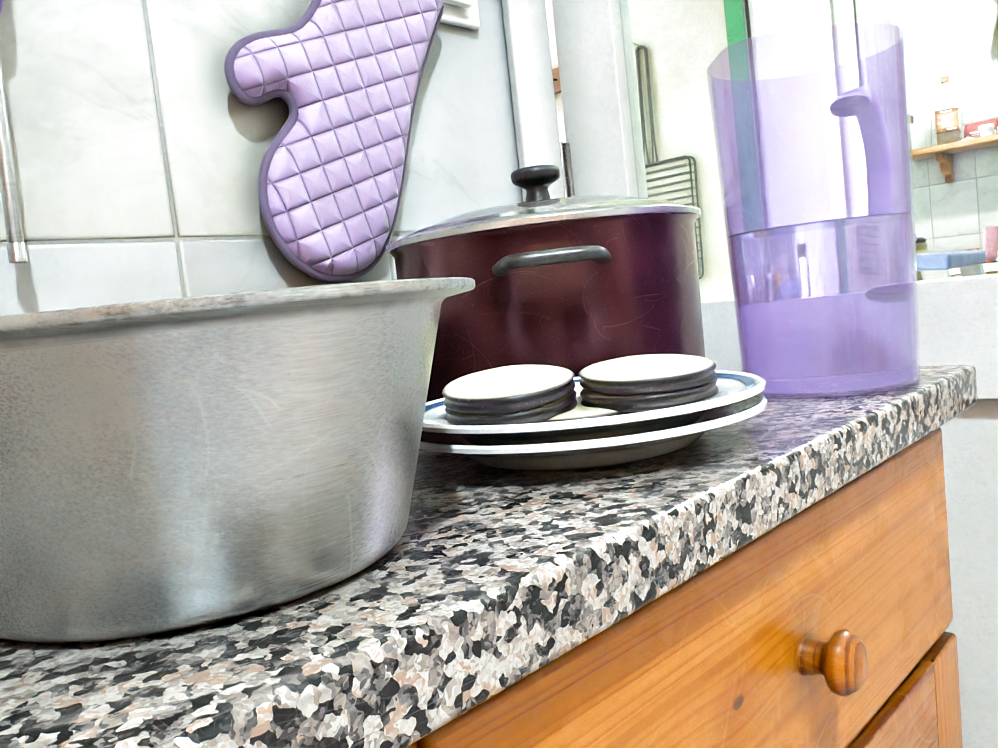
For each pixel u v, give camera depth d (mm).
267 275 676
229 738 178
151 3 612
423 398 287
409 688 215
